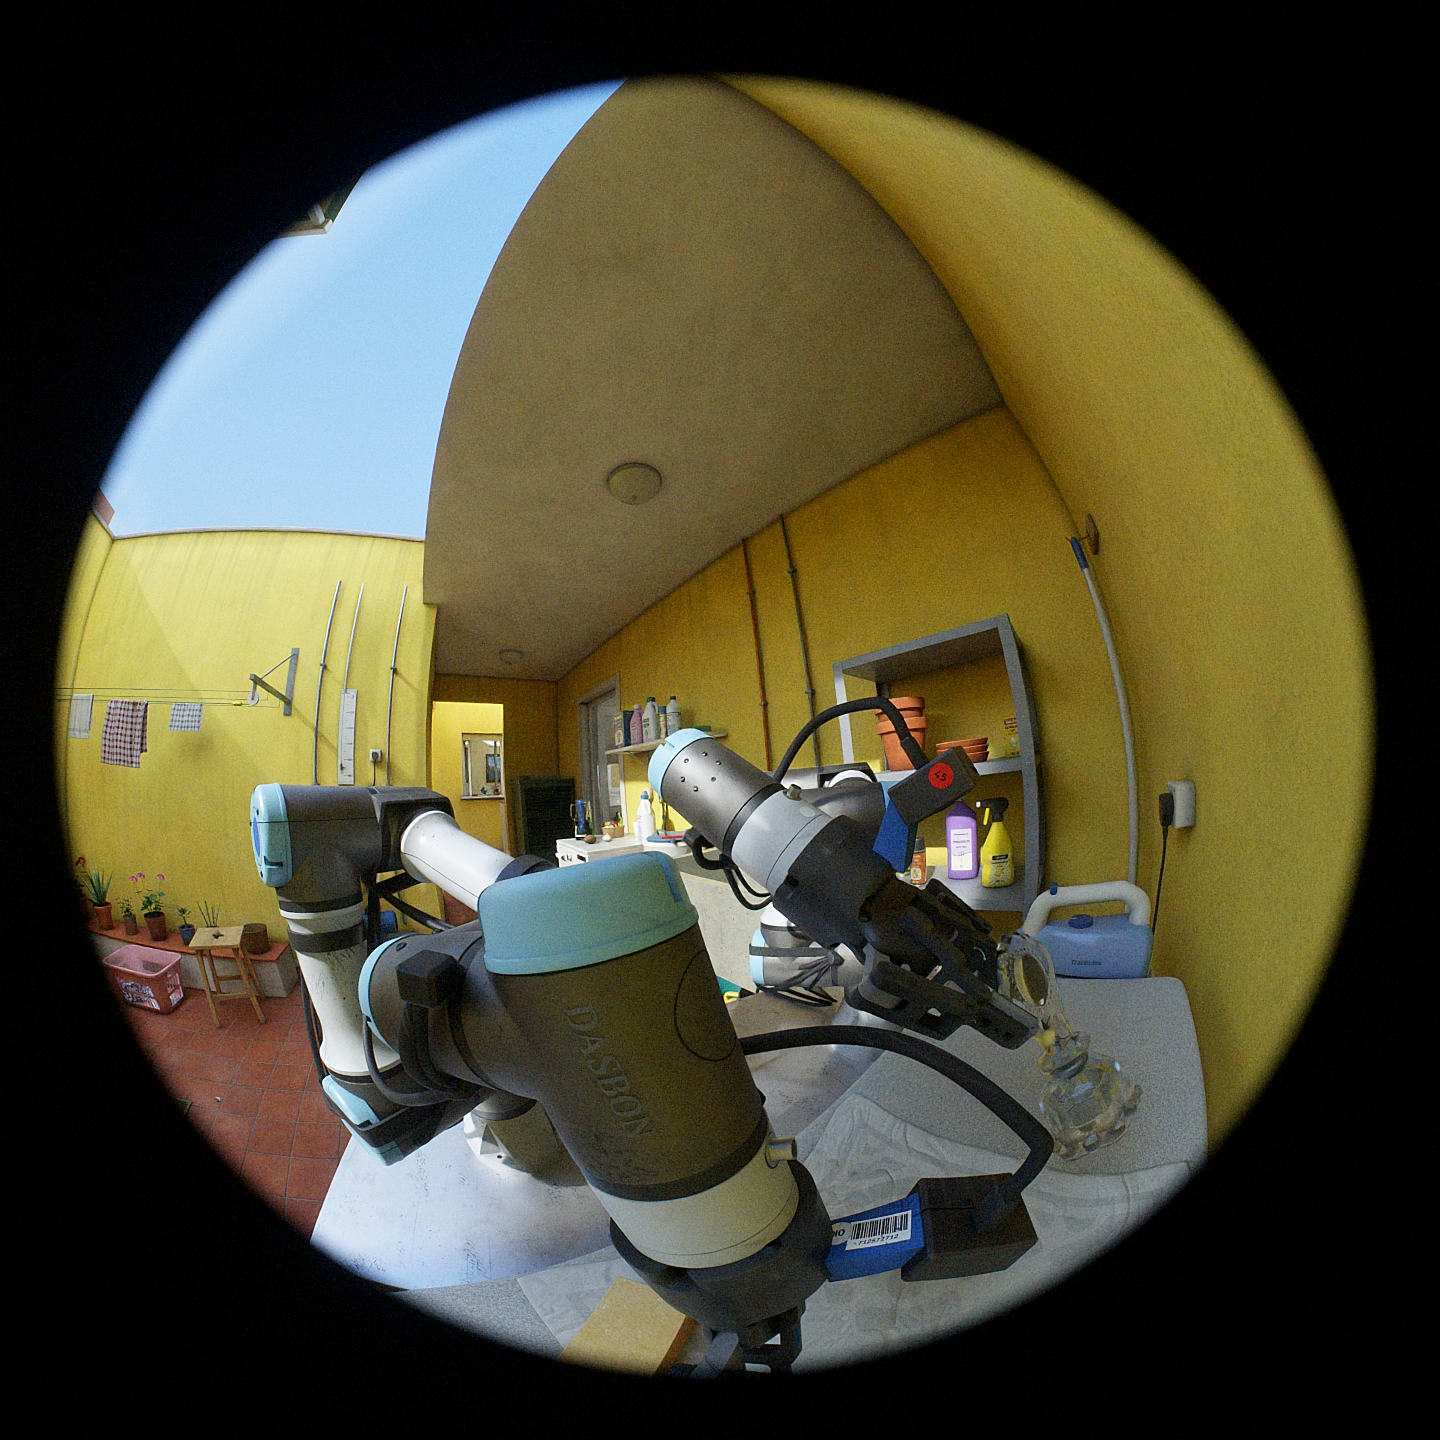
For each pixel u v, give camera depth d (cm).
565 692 420.3
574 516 162.1
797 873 19.9
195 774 87.9
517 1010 6.8
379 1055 14.0
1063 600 86.1
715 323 72.4
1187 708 30.3
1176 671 32.9
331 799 18.8
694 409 108.1
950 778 16.3
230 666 112.0
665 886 9.2
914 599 128.5
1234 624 13.8
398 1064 14.7
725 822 23.9
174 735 76.6
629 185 24.5
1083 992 26.7
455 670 354.8
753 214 35.5
